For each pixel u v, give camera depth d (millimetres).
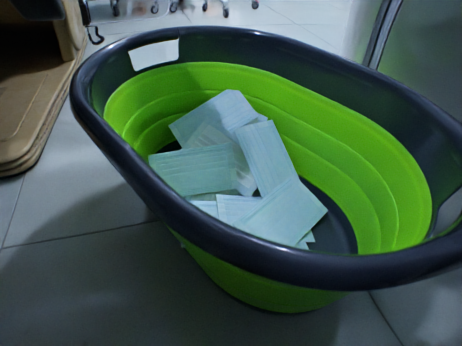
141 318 401
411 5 507
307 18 1698
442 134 336
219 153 568
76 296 418
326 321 405
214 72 612
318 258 187
